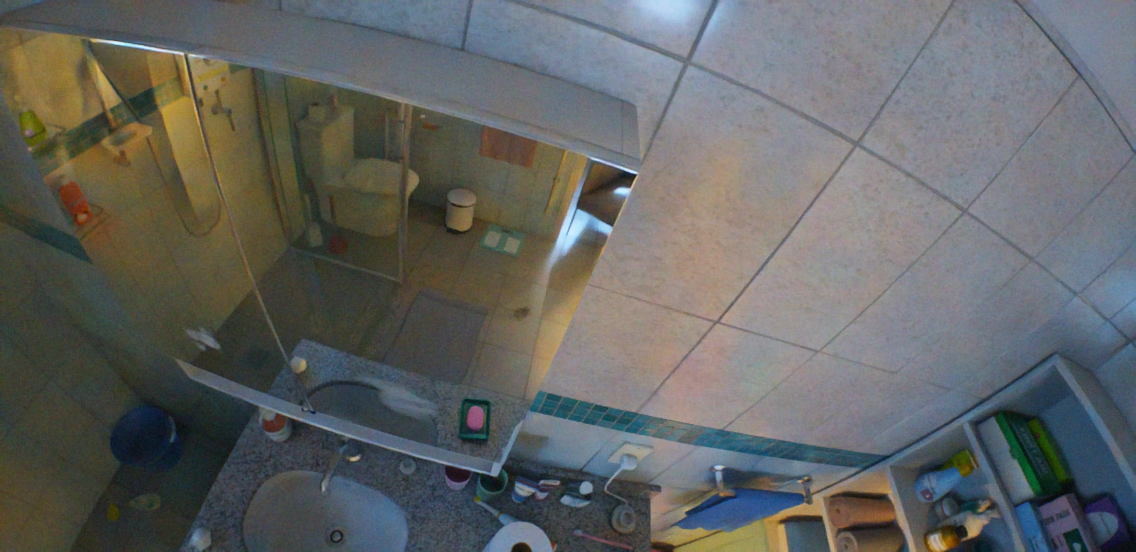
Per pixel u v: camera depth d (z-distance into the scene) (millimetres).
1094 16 216
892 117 332
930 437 778
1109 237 369
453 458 734
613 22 309
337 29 295
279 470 817
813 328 554
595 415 781
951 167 355
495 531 902
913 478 861
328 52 254
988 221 392
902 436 797
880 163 367
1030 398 635
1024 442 595
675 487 1064
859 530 988
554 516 974
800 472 955
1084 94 263
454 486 911
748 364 625
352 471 884
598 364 655
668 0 292
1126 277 409
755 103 345
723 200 422
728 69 327
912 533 735
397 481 908
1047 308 478
